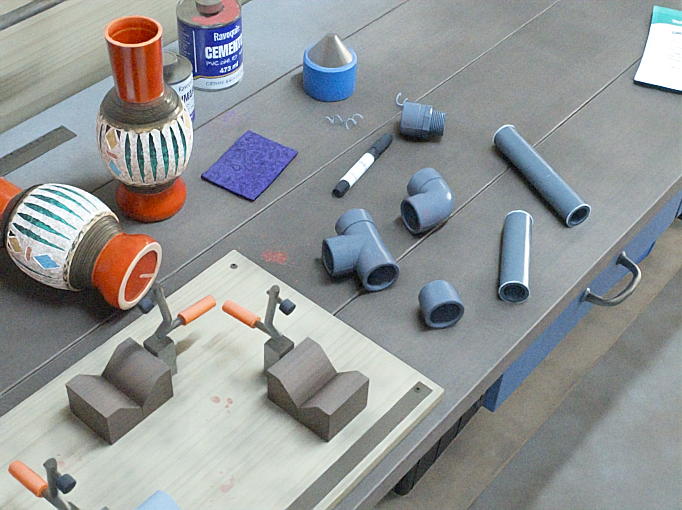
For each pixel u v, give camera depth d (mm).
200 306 1029
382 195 1280
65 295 1135
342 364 1059
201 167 1303
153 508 861
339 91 1405
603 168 1339
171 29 1506
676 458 2083
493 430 1847
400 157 1336
